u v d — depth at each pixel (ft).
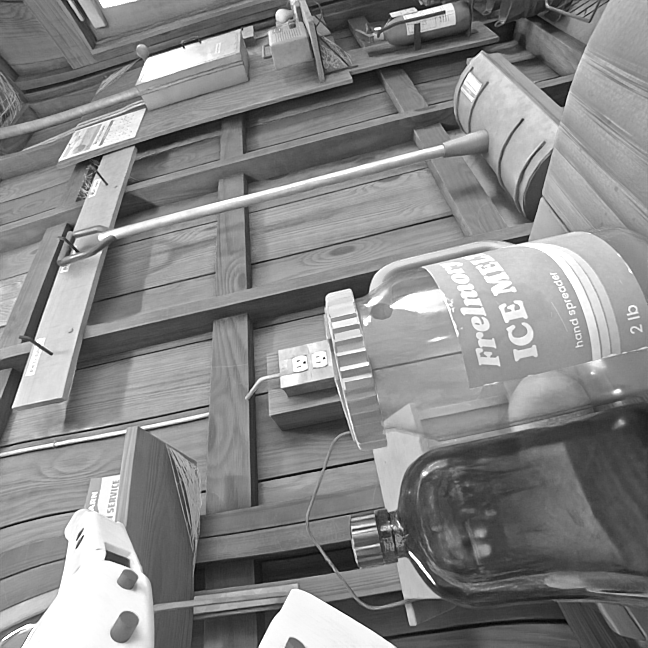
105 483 2.010
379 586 1.839
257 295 3.086
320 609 0.345
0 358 3.265
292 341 3.123
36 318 3.802
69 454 2.928
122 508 1.642
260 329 3.259
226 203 3.466
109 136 5.234
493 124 3.139
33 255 4.600
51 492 2.771
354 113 4.966
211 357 3.192
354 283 3.080
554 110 3.633
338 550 2.227
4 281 4.425
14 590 2.172
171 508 1.975
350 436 2.593
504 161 3.053
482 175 3.776
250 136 5.149
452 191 3.546
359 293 3.189
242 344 3.018
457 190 3.541
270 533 2.077
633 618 1.088
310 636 0.284
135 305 3.730
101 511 1.910
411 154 3.336
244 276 3.448
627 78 0.709
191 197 4.569
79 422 3.079
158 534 1.803
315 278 3.069
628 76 0.707
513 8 4.510
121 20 6.584
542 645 1.843
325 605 0.362
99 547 0.309
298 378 2.410
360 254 3.535
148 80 5.156
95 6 6.347
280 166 4.401
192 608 1.909
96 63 6.761
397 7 6.593
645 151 0.695
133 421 3.004
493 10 4.868
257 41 6.282
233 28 6.792
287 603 0.322
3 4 6.460
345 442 2.577
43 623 0.252
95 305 3.846
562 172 0.955
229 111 4.923
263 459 2.621
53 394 2.832
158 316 3.165
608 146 0.773
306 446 2.614
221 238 3.814
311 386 2.441
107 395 3.178
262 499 2.477
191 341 3.337
